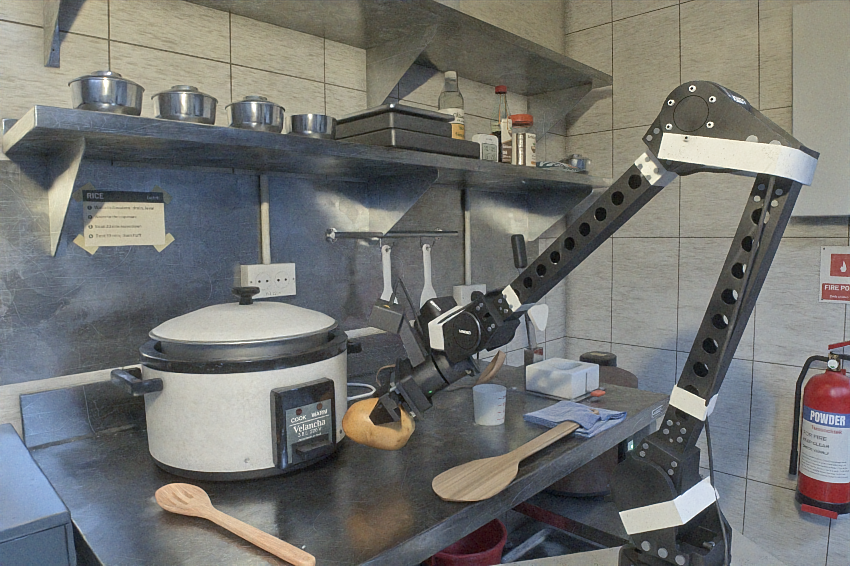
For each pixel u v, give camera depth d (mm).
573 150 2175
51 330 979
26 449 780
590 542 1928
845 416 1462
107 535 672
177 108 904
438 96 1669
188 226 1153
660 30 1902
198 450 801
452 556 1371
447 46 1444
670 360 1957
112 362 1057
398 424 845
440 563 1395
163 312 1124
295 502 767
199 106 920
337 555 636
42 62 947
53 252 961
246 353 824
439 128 1286
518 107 1959
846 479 1475
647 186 588
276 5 1159
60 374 992
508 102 1916
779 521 1728
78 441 993
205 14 1154
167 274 1126
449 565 1385
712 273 1839
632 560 604
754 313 1754
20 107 928
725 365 555
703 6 1795
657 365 1992
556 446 960
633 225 2024
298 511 741
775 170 463
